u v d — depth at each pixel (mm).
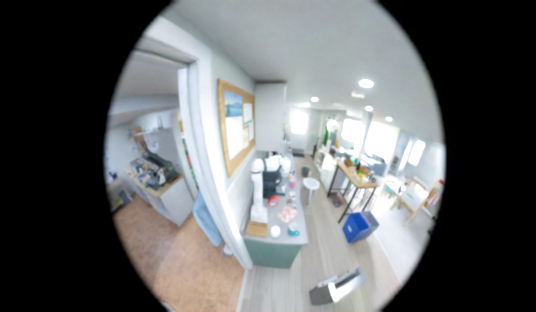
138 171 1237
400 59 146
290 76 749
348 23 145
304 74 667
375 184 1239
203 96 286
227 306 559
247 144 825
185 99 264
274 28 237
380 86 435
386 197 2014
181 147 1412
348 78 536
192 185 1711
